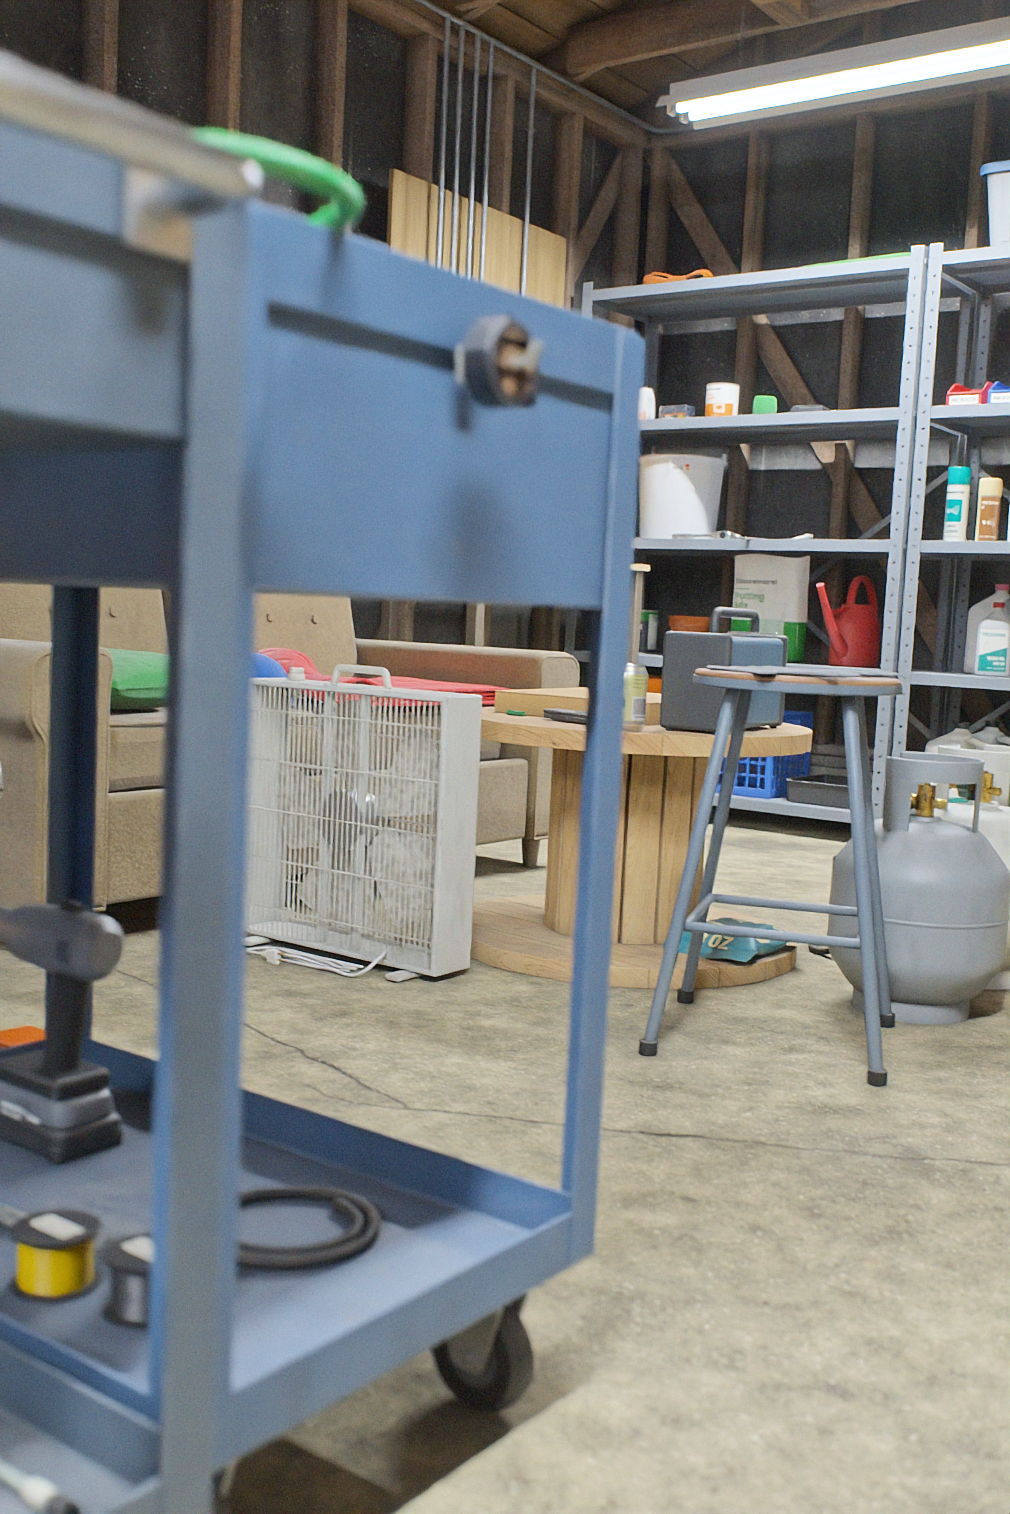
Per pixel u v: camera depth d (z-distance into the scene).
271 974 2.724
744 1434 1.251
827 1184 1.822
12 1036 1.971
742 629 5.056
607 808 1.212
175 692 0.870
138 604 3.602
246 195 0.694
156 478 0.879
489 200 4.949
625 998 2.671
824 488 5.318
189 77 3.948
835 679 2.235
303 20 4.251
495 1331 1.238
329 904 2.852
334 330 0.916
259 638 3.909
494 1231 1.300
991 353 4.940
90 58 3.658
